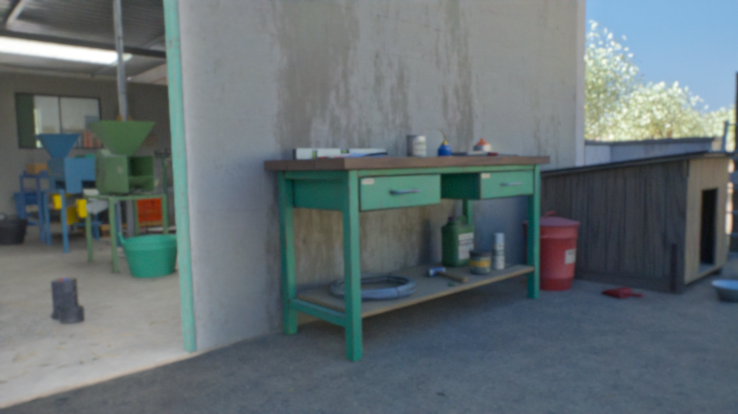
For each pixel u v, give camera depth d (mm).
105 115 8777
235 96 2340
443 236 3061
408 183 2278
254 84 2400
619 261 3279
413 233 3155
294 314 2478
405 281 2549
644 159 3085
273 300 2526
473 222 3542
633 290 3158
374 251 2950
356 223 2087
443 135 3027
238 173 2370
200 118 2239
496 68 3624
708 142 4303
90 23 8007
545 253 3177
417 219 3172
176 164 2205
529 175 2915
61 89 8331
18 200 7710
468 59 3415
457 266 3021
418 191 2260
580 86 4421
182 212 2207
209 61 2252
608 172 3287
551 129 4148
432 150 3229
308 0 2572
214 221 2305
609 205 3299
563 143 4284
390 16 2938
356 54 2791
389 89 2963
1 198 7883
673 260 3039
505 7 3656
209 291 2306
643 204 3146
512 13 3714
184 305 2256
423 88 3148
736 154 3080
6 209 7931
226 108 2314
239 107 2356
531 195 2972
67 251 5123
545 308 2822
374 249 2949
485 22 3514
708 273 3557
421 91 3138
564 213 3528
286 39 2499
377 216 2951
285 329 2484
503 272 2863
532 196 2968
